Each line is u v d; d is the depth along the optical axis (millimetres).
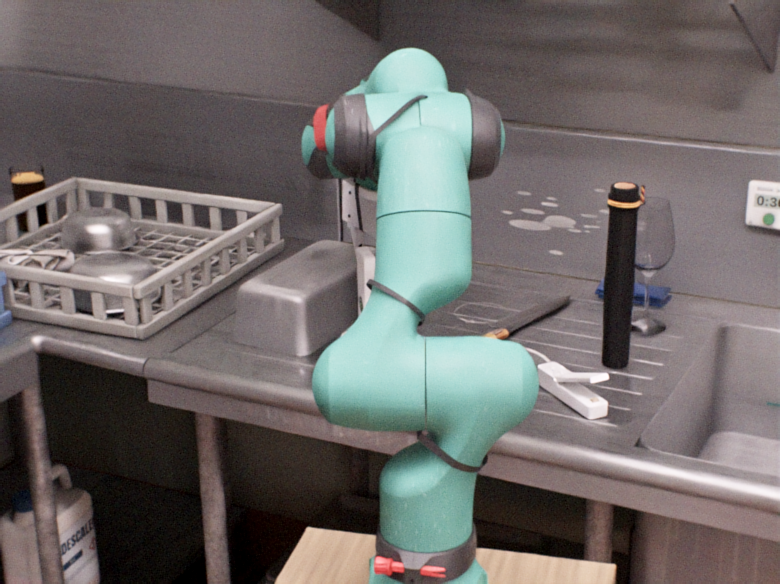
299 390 2091
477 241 2619
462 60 2536
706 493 1828
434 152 1546
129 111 2877
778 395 2352
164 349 2280
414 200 1532
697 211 2403
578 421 2014
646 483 1864
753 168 2332
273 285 2275
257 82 2752
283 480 3104
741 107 2338
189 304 2430
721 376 2370
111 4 2842
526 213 2552
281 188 2776
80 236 2685
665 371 2173
